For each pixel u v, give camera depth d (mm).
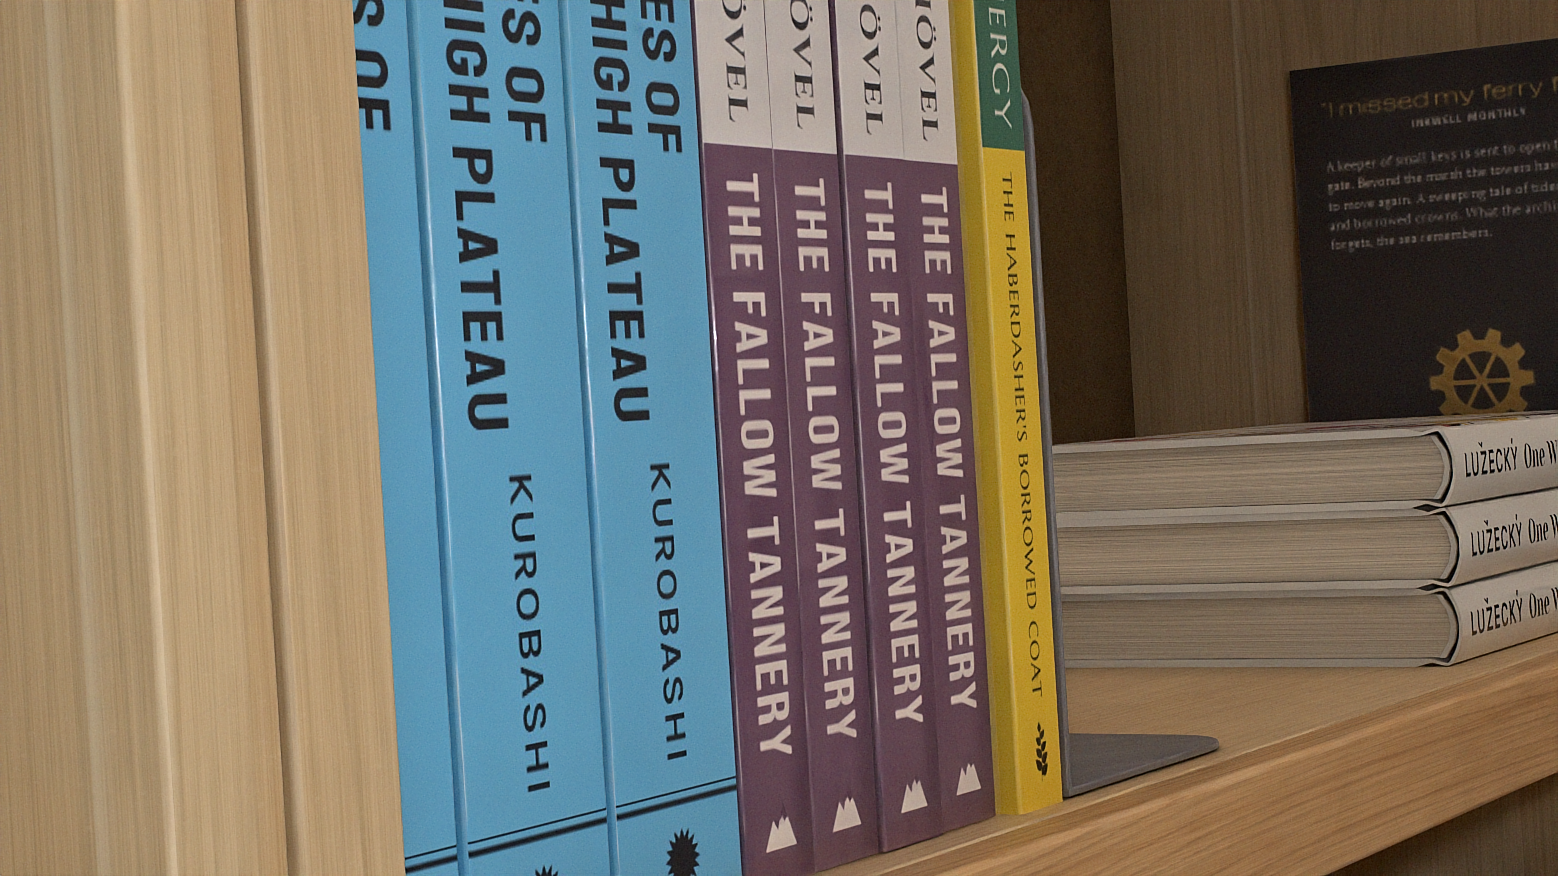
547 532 473
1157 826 613
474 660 455
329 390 396
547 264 476
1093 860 586
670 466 503
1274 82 1261
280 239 389
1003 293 609
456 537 453
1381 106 1102
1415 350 1098
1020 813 606
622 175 495
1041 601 617
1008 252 611
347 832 395
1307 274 1121
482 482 459
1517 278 1076
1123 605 919
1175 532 906
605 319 488
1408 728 742
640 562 494
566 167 482
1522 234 1074
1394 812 731
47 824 379
